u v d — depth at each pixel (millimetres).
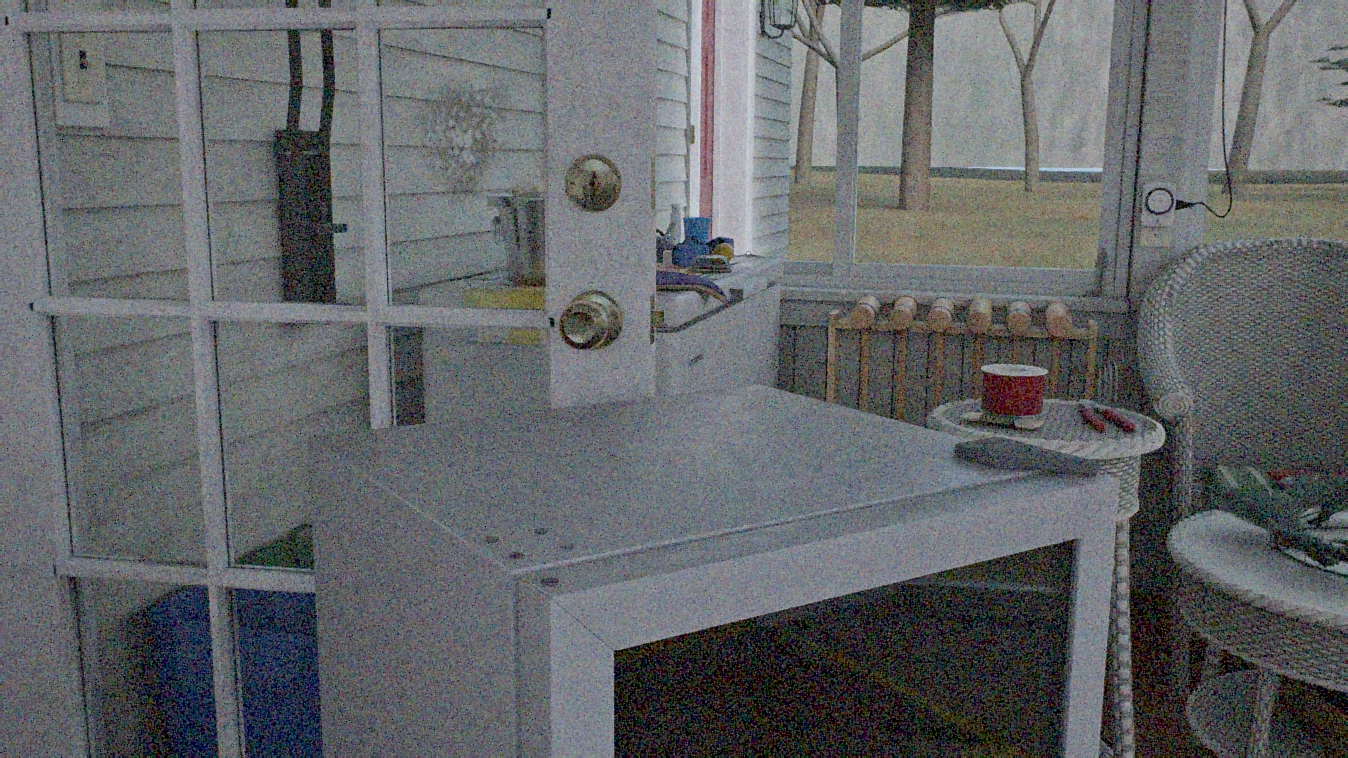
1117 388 3046
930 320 2885
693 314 2257
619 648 679
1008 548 848
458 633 767
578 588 662
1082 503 885
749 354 2792
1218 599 1897
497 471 910
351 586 953
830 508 820
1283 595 1792
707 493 854
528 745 690
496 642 716
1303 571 1899
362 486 906
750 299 2769
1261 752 1840
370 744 948
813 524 783
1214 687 2177
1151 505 3072
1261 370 2849
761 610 732
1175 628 2456
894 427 1073
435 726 818
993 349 3112
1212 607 1913
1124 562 1702
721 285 2470
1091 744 938
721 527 775
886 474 911
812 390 3259
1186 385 2431
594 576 682
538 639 666
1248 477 2610
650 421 1090
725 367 2559
